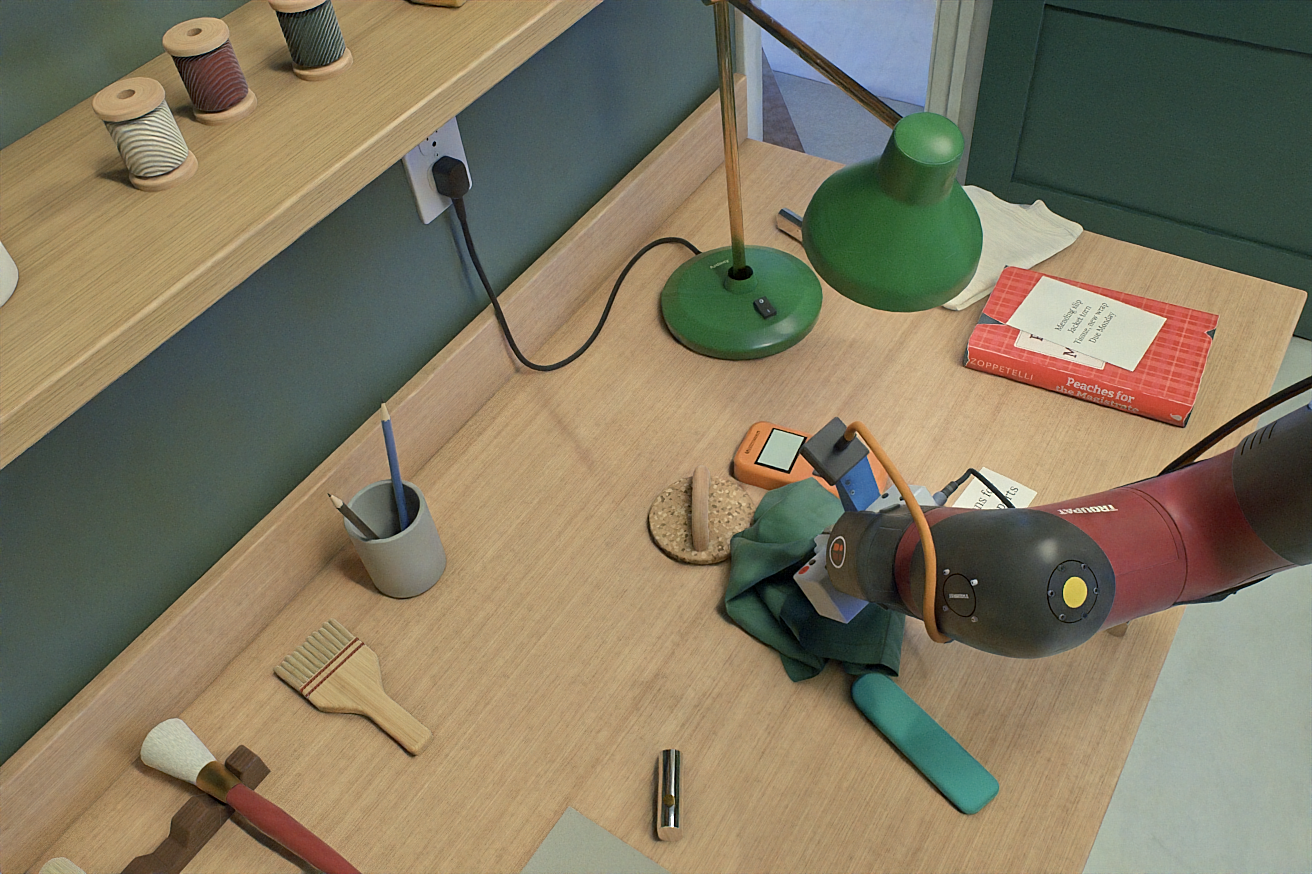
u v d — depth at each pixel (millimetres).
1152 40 2088
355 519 878
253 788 864
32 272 566
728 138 1045
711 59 1336
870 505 865
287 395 933
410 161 948
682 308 1168
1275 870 1606
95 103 579
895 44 3287
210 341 842
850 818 808
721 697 884
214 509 910
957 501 994
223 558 914
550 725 882
